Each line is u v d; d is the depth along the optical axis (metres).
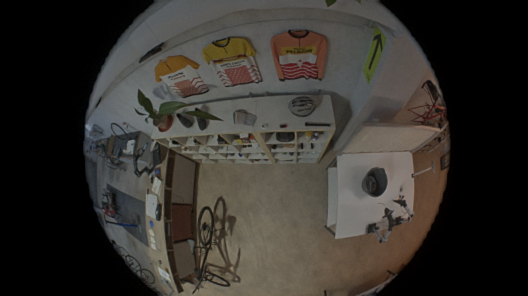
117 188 3.559
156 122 1.721
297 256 2.399
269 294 2.163
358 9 0.468
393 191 1.648
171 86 1.522
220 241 2.689
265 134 1.970
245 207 2.832
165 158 2.259
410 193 1.553
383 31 0.625
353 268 2.067
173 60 1.160
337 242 2.351
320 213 2.586
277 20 0.884
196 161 3.269
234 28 0.948
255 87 1.722
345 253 2.238
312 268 2.261
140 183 3.394
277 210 2.730
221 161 3.132
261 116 1.648
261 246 2.562
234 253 2.578
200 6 0.529
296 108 1.493
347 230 1.644
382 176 1.600
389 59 0.753
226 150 2.404
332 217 2.326
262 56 1.283
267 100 1.695
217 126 1.702
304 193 2.743
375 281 1.705
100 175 4.092
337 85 1.579
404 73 0.810
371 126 1.110
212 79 1.570
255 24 0.920
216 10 0.586
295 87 1.693
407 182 1.620
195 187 3.100
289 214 2.675
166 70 1.266
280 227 2.627
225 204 2.903
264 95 1.864
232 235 2.700
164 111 1.403
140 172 1.882
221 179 3.063
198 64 1.283
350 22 0.788
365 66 1.162
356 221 1.656
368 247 2.160
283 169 2.933
